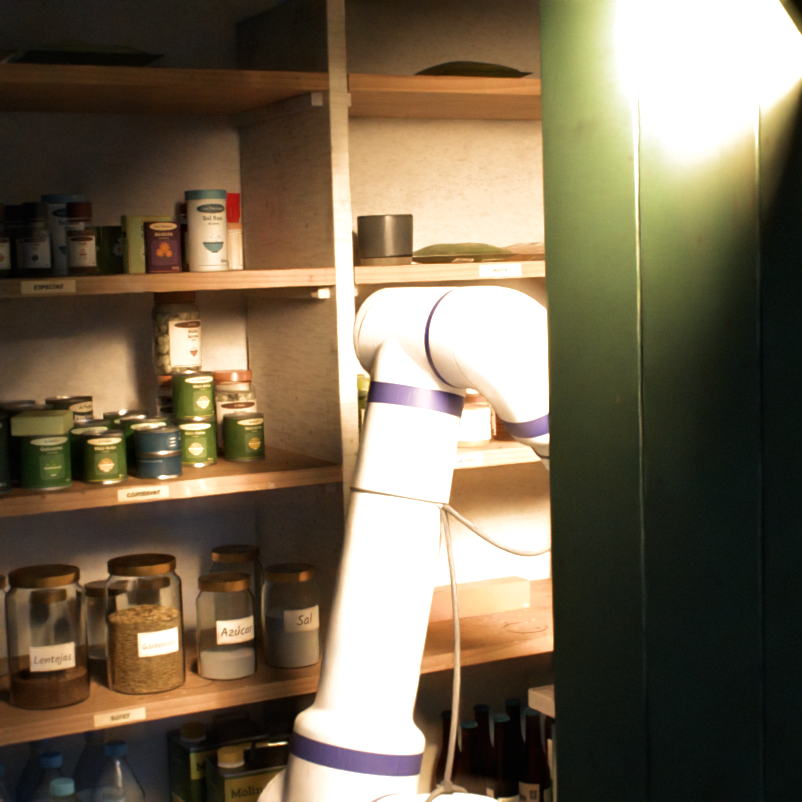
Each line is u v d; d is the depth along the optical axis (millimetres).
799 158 940
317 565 2377
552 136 1203
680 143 1051
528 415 1687
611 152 1129
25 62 2107
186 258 2266
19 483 2168
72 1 2417
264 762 2364
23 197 2403
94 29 2436
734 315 1009
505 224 2811
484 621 2564
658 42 1066
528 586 2650
